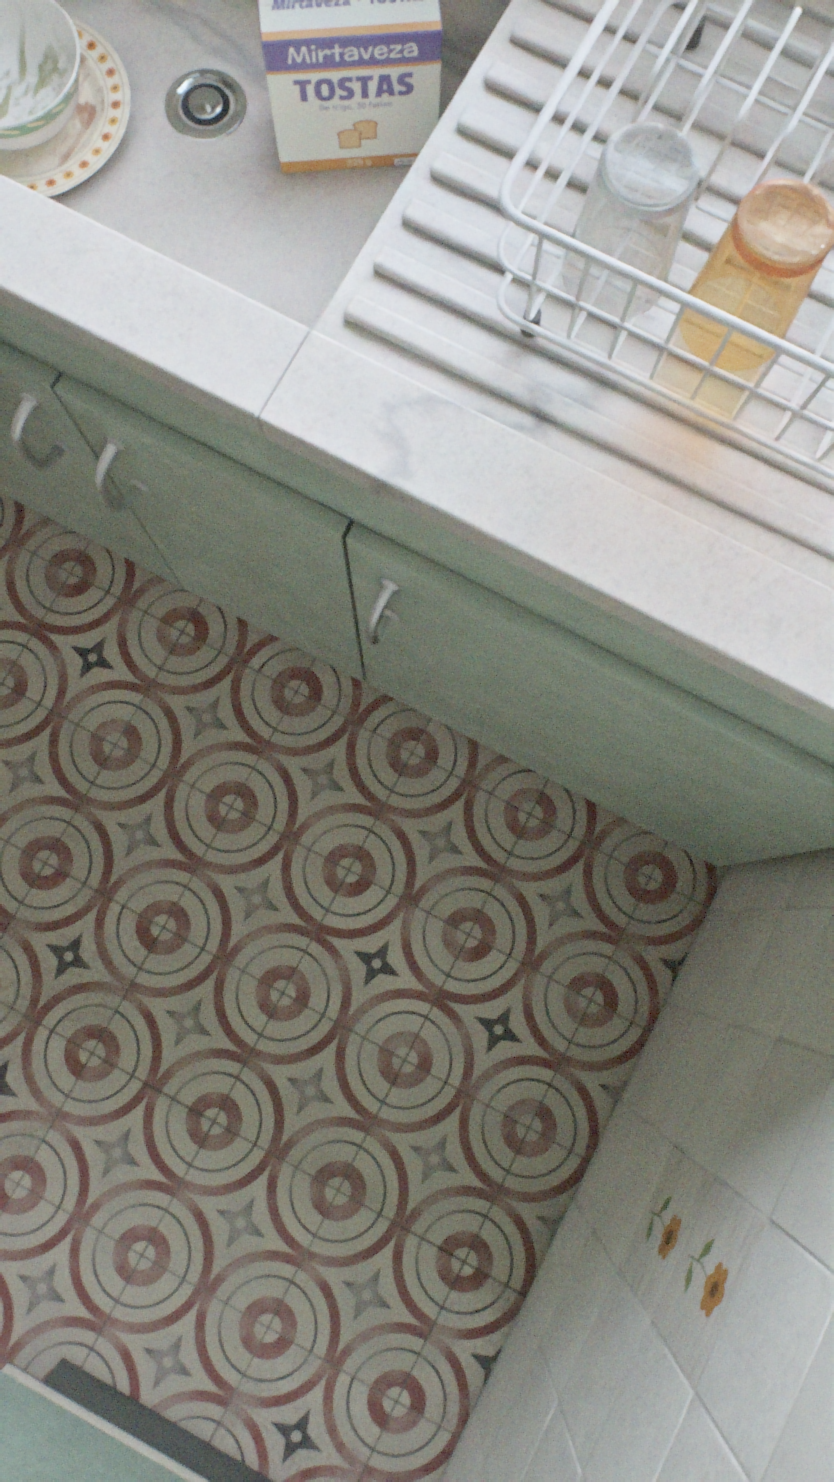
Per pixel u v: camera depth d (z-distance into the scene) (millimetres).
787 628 663
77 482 1199
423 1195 1428
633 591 666
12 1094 1442
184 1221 1417
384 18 784
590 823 1523
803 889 1173
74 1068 1449
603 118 728
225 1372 1384
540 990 1479
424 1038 1465
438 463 679
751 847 1210
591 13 745
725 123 729
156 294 697
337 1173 1431
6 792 1516
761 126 737
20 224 704
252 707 1544
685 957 1491
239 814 1516
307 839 1511
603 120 728
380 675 1353
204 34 940
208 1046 1458
